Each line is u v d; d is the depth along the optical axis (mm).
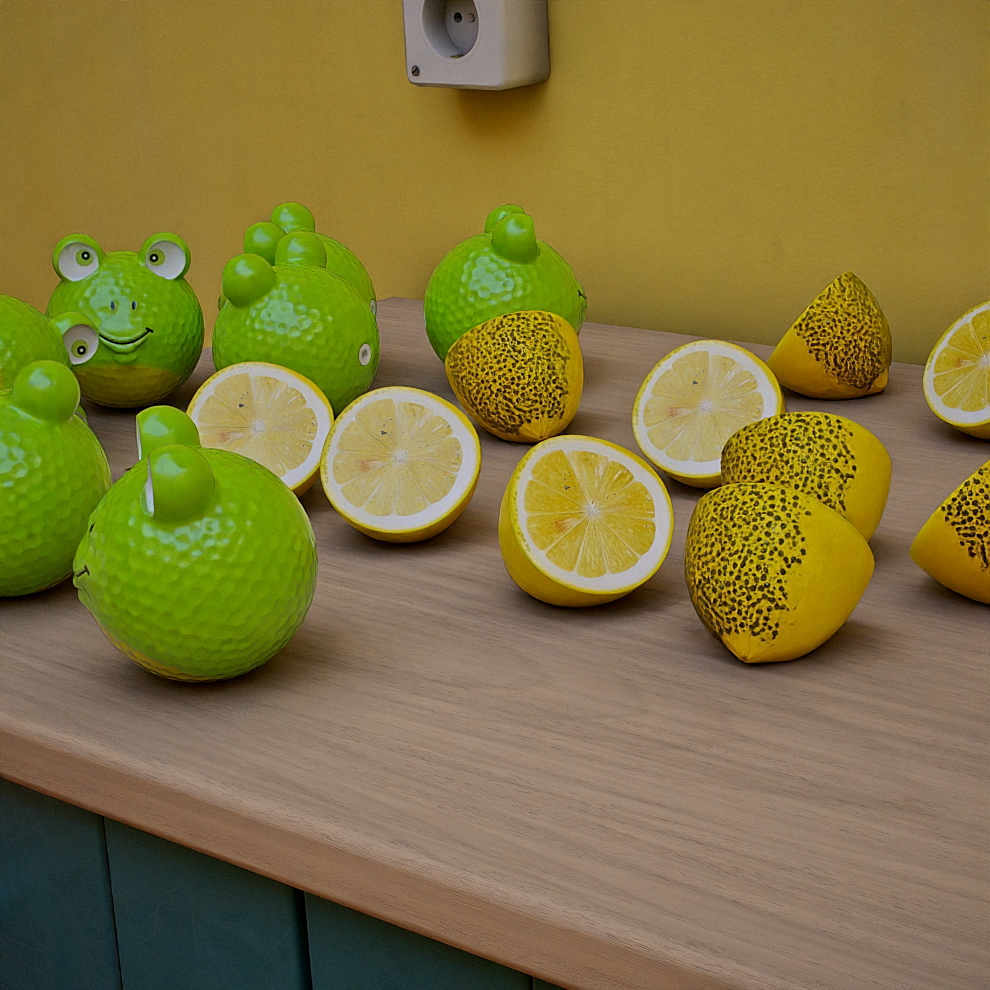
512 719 690
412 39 1223
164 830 671
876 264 1112
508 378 973
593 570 766
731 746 662
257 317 996
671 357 914
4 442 791
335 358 998
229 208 1411
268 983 682
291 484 896
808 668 717
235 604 699
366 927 644
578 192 1224
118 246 1492
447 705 704
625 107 1189
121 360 1048
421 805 634
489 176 1263
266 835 639
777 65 1120
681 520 872
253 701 716
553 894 577
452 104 1268
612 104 1194
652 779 642
